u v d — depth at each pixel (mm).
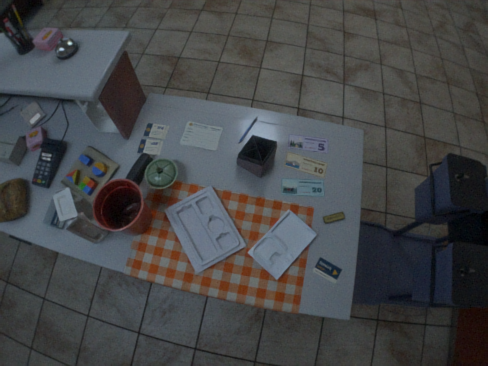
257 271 912
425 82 2191
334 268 911
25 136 1118
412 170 1876
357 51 2305
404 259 1513
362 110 2062
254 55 2268
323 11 2514
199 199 985
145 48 2327
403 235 1548
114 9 2575
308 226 949
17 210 936
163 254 933
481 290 675
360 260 1508
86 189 984
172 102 1162
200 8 2526
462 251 724
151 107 1155
